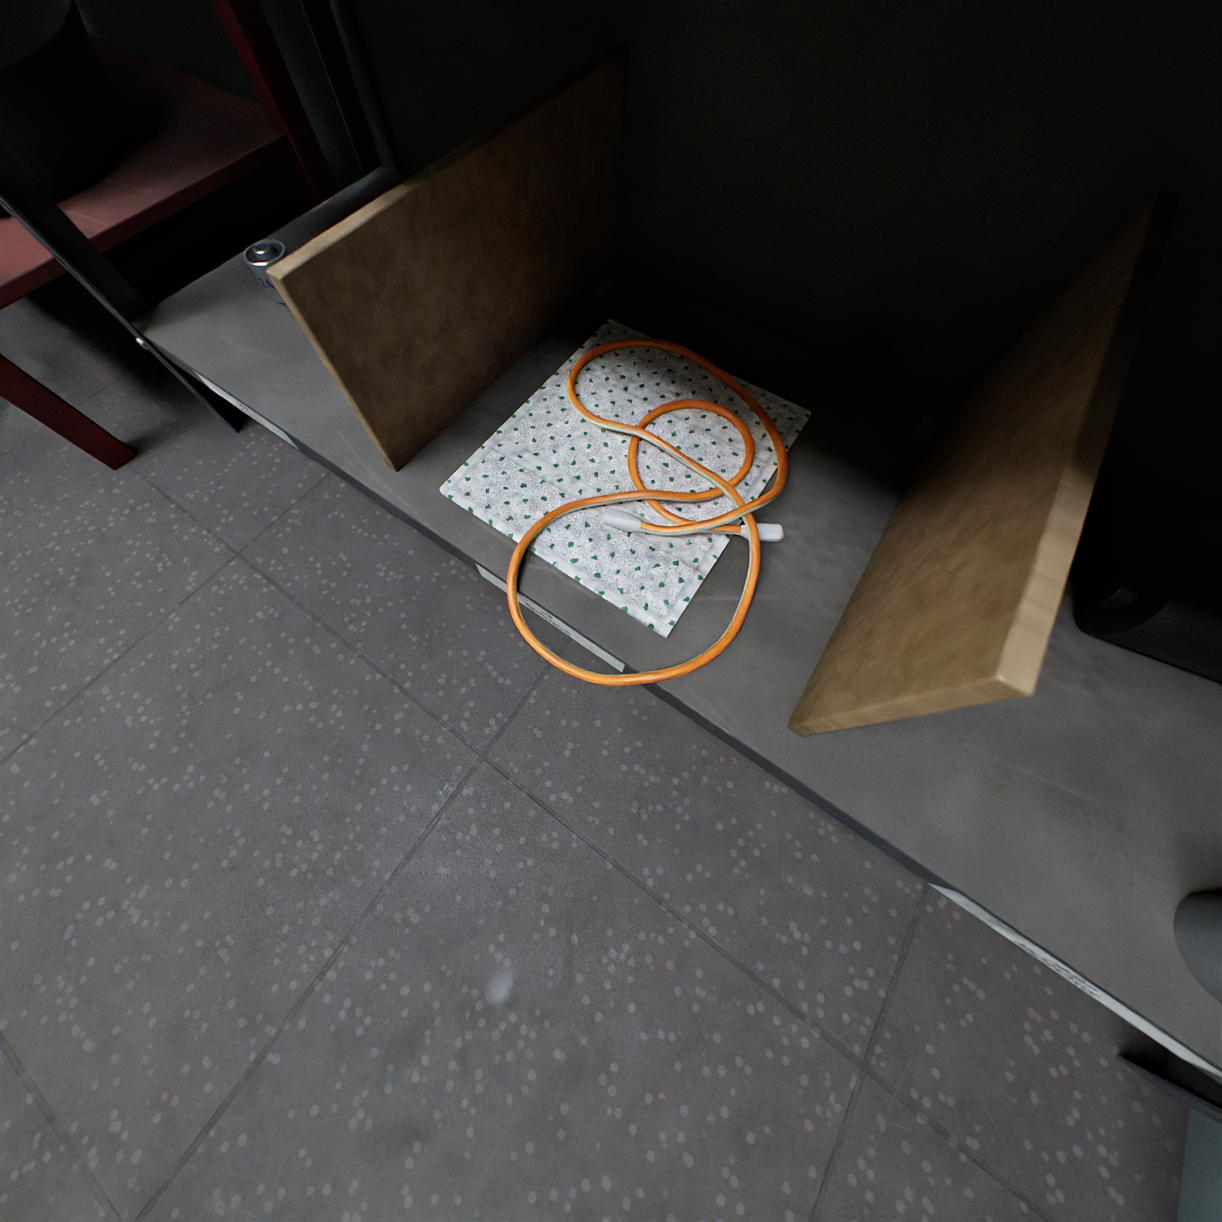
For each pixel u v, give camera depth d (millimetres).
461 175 282
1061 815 268
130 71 598
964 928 361
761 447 379
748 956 355
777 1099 321
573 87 317
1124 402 337
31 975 356
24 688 449
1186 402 318
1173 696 296
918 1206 300
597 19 349
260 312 464
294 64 550
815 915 365
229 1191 306
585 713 433
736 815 395
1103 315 223
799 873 377
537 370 425
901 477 370
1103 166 264
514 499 361
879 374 424
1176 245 270
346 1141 316
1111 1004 245
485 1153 312
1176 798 271
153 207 469
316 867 383
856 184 333
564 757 417
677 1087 325
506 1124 318
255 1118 321
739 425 381
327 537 517
